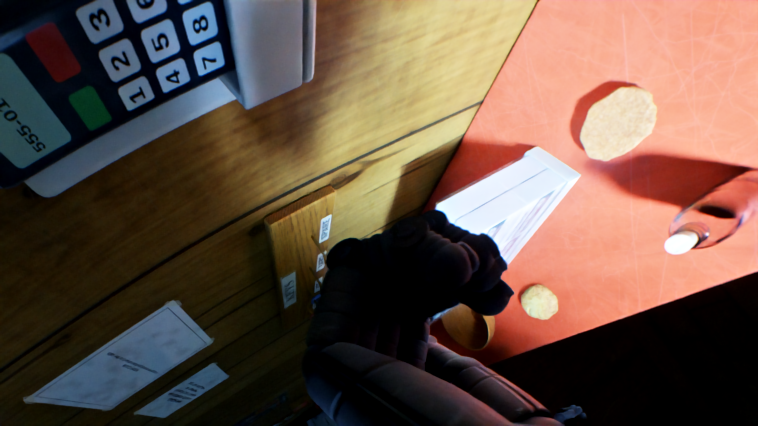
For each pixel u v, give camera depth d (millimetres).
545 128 280
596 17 202
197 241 288
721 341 751
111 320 313
